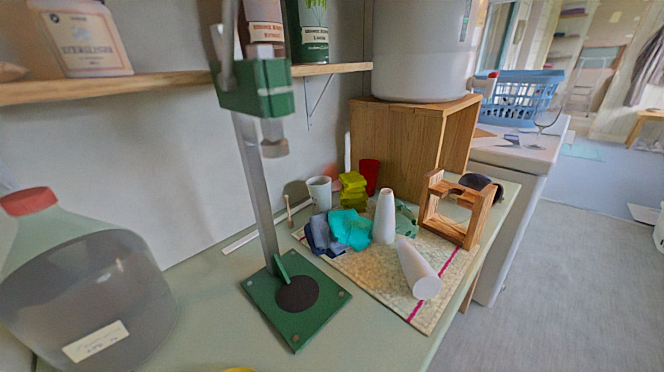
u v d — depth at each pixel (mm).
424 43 624
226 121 583
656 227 1644
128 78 298
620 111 3248
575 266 1465
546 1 2966
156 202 526
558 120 1309
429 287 463
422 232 662
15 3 330
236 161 633
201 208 602
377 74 748
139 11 419
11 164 368
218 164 600
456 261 566
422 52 638
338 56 781
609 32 4503
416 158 733
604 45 4605
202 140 556
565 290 1321
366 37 849
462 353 1061
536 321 1175
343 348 409
